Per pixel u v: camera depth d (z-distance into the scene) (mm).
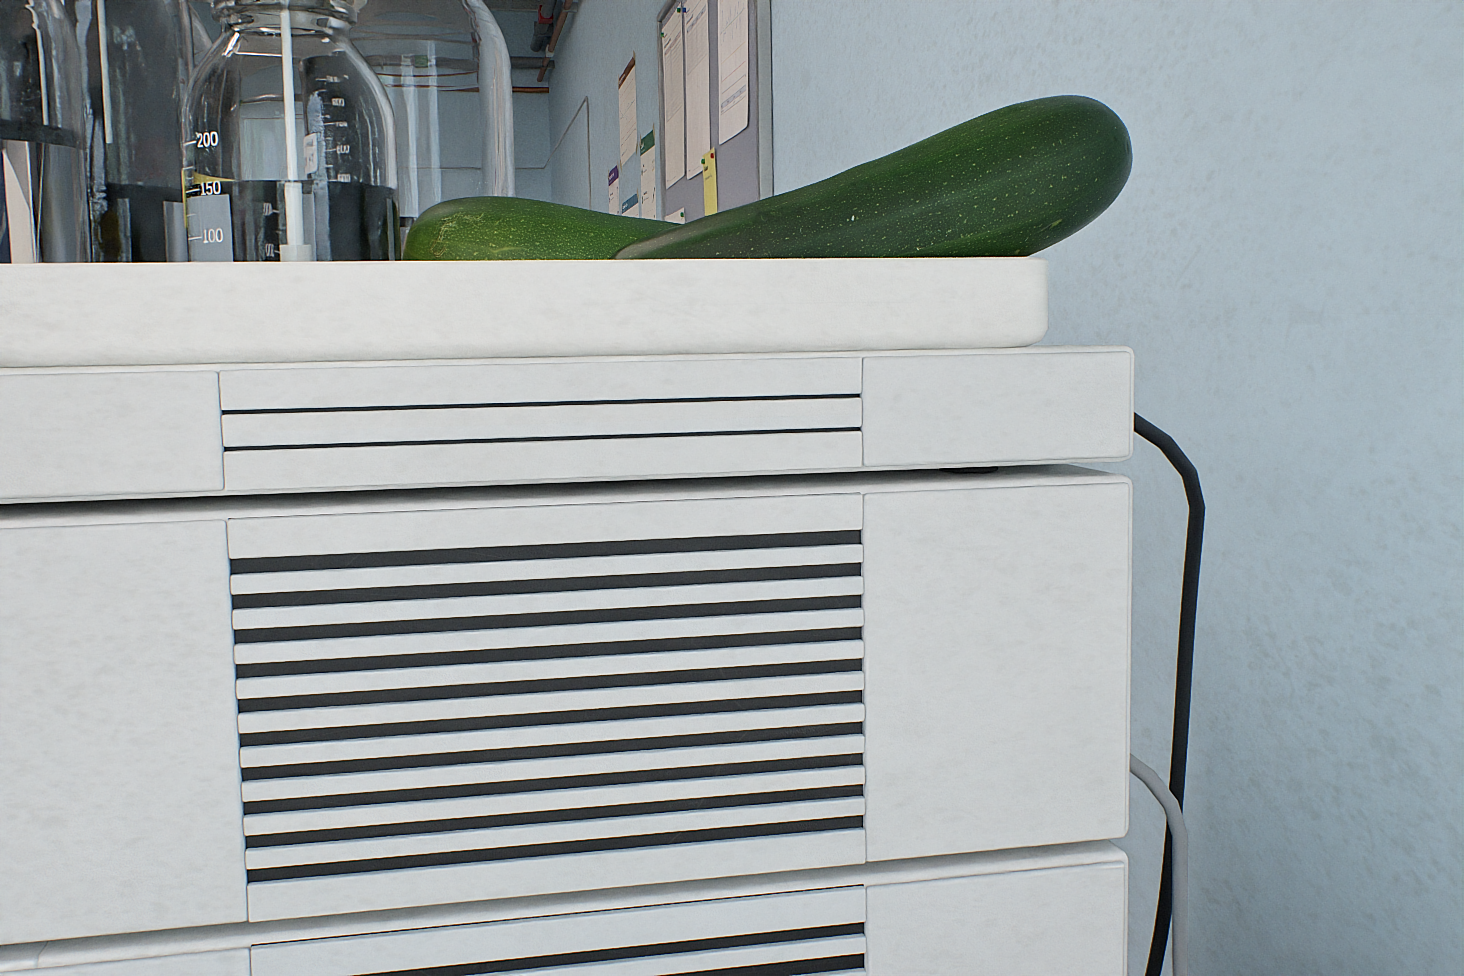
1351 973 718
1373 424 685
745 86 1961
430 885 446
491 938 451
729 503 453
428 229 495
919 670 472
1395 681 676
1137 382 916
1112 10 930
